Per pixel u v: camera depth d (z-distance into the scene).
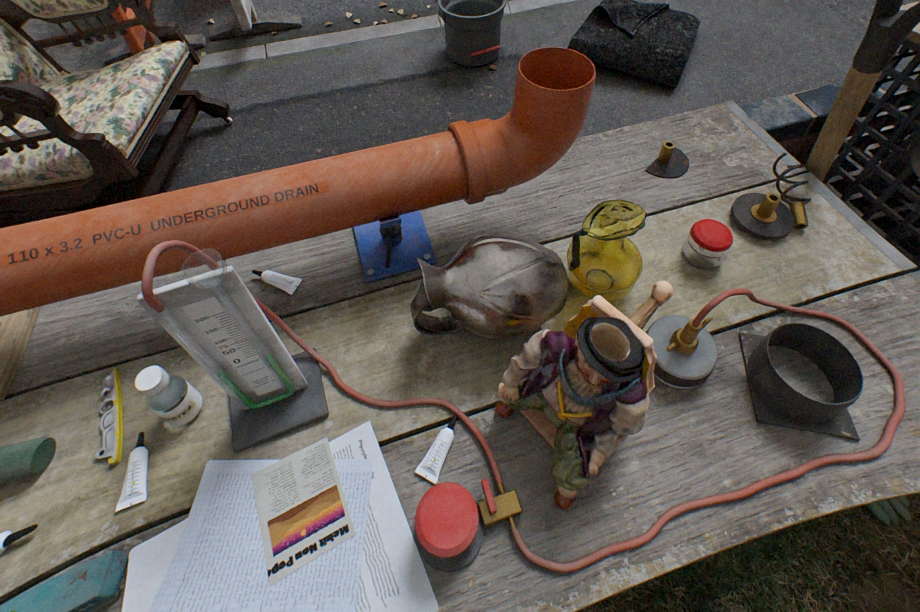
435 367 0.731
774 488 0.624
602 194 0.942
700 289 0.806
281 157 1.984
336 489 0.632
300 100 2.220
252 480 0.642
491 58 2.355
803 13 2.584
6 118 1.340
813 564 1.117
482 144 0.743
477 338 0.759
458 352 0.745
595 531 0.598
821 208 0.908
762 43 2.417
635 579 0.569
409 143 0.751
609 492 0.624
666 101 2.152
